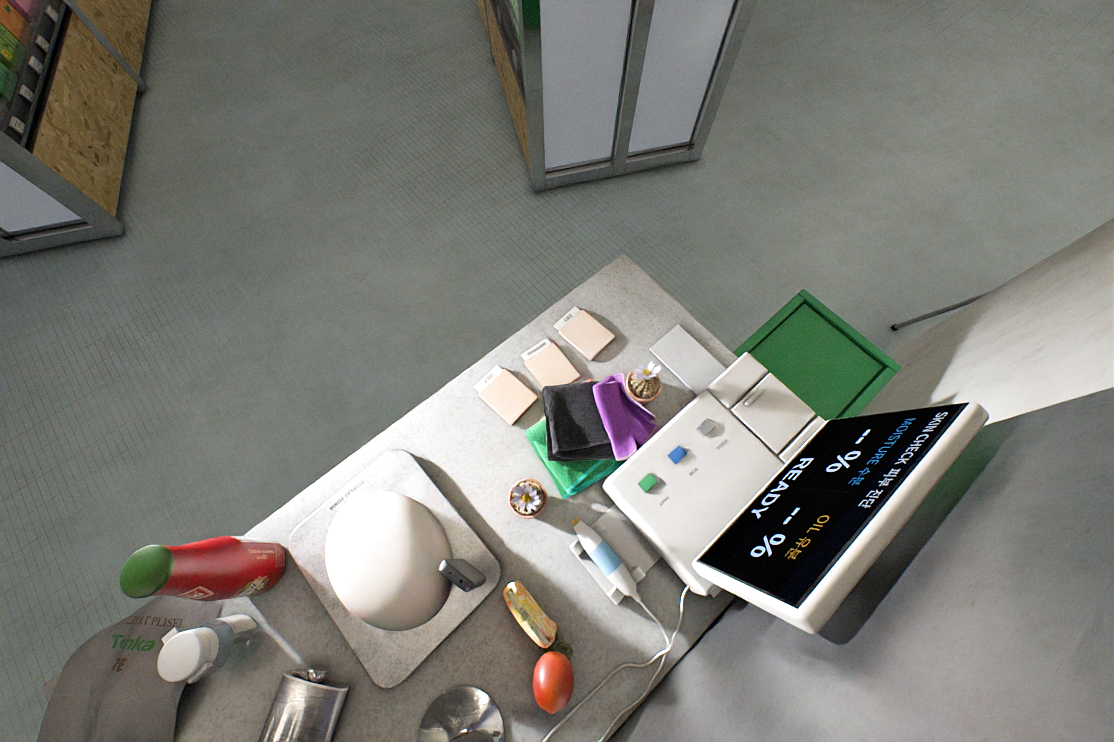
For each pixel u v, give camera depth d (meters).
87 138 1.790
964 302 1.448
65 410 1.560
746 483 0.662
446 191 1.960
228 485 1.461
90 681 0.611
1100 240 0.874
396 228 1.879
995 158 2.046
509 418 0.756
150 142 2.073
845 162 2.034
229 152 2.049
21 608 1.319
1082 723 0.212
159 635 0.621
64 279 1.774
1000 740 0.233
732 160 2.037
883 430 0.542
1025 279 1.039
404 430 0.756
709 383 0.785
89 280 1.773
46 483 1.462
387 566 0.597
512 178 1.991
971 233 1.876
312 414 1.557
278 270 1.794
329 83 2.238
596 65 1.537
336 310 1.721
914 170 2.016
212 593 0.551
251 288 1.760
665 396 0.781
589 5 1.360
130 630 0.631
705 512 0.646
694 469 0.670
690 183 1.982
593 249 1.839
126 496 1.446
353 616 0.631
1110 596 0.250
